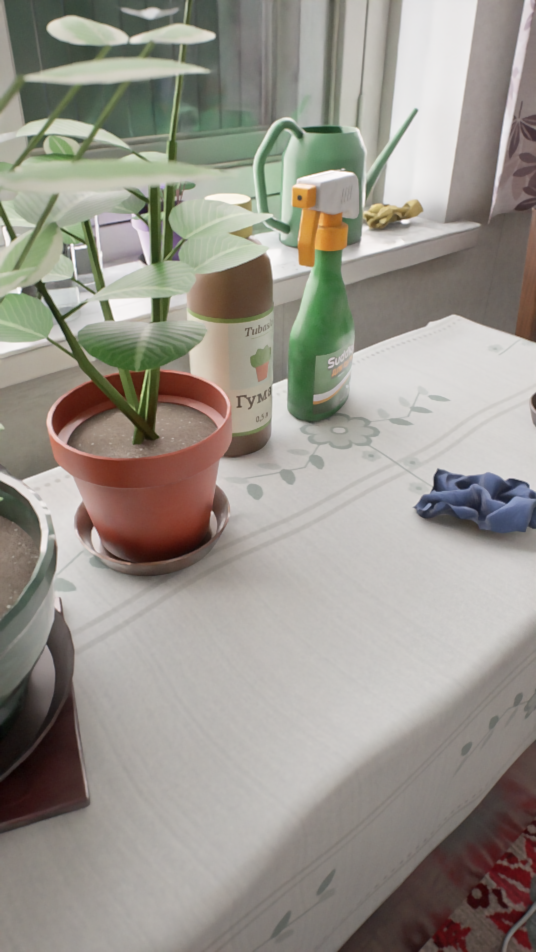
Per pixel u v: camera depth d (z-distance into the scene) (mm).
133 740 361
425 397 691
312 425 642
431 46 976
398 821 436
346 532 509
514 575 463
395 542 500
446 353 781
